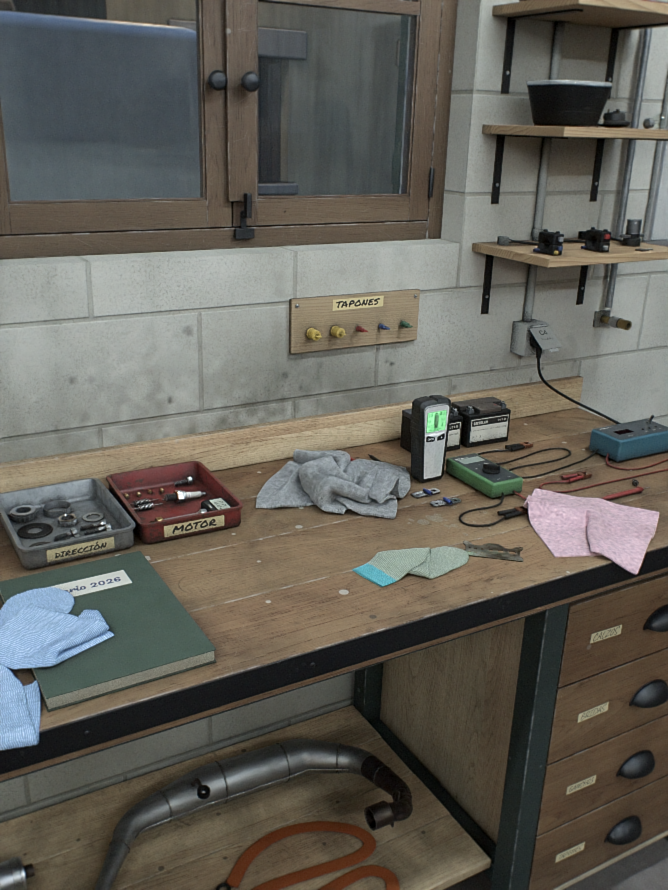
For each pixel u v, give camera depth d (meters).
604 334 2.149
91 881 1.602
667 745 1.752
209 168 1.596
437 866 1.655
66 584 1.243
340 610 1.236
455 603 1.263
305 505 1.563
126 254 1.567
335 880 1.613
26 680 1.064
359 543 1.434
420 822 1.758
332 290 1.728
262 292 1.654
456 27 1.754
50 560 1.326
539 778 1.567
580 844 1.710
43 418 1.525
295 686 1.149
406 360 1.875
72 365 1.520
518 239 1.918
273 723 2.029
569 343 2.100
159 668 1.071
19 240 1.478
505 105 1.786
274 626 1.192
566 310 2.059
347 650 1.170
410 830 1.739
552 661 1.473
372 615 1.226
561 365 2.111
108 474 1.599
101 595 1.217
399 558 1.355
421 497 1.615
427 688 1.887
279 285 1.667
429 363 1.909
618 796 1.723
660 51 1.942
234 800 1.801
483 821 1.772
